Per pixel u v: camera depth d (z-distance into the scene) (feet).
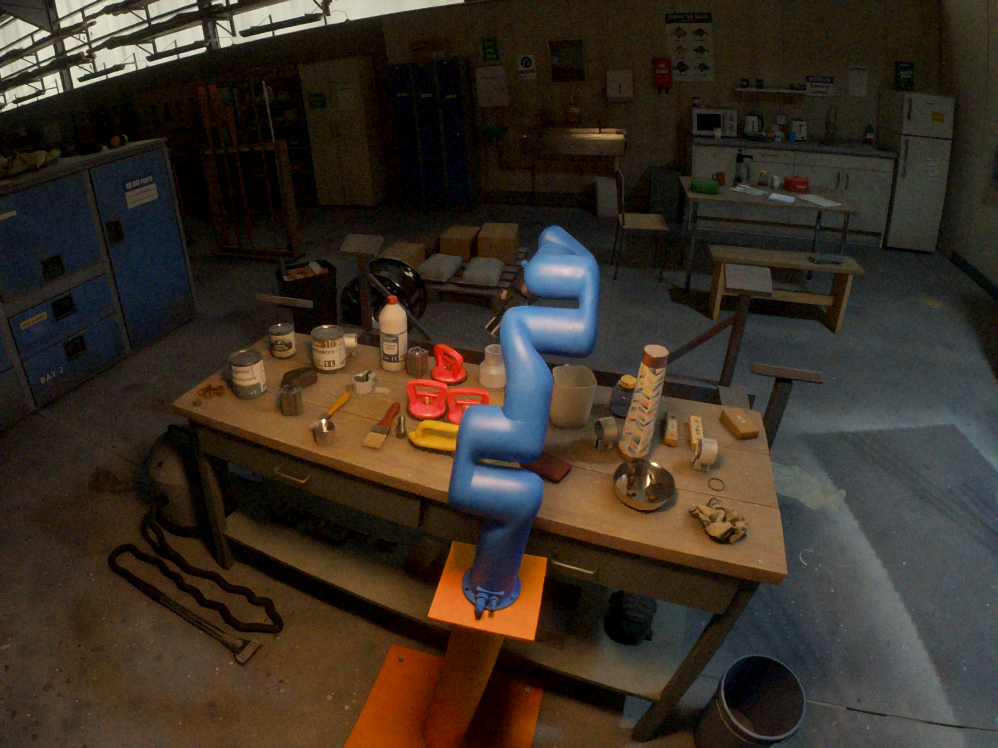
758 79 10.171
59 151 12.504
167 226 13.401
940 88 5.547
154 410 10.686
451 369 4.962
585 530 2.837
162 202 13.200
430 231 17.544
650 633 3.221
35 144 40.252
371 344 10.013
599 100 14.775
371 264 11.545
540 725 3.408
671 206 13.294
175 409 5.713
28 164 11.544
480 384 4.743
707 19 10.993
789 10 8.826
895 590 2.213
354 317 11.631
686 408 3.424
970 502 2.078
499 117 17.725
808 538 3.493
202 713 4.607
